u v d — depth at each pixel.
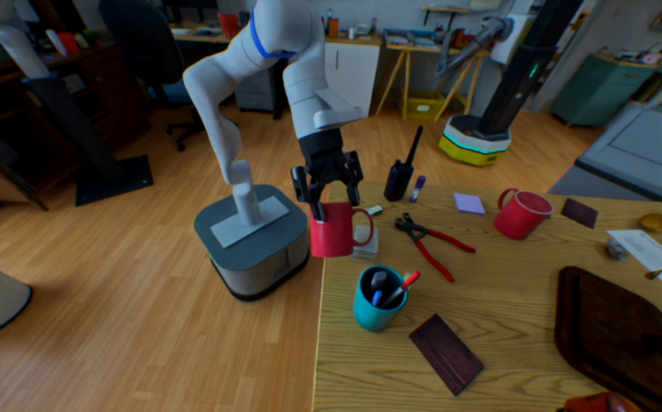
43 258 1.285
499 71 2.505
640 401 0.357
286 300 1.191
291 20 0.334
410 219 0.616
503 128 1.976
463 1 2.384
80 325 1.063
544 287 0.503
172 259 1.321
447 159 2.198
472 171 2.081
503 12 2.420
